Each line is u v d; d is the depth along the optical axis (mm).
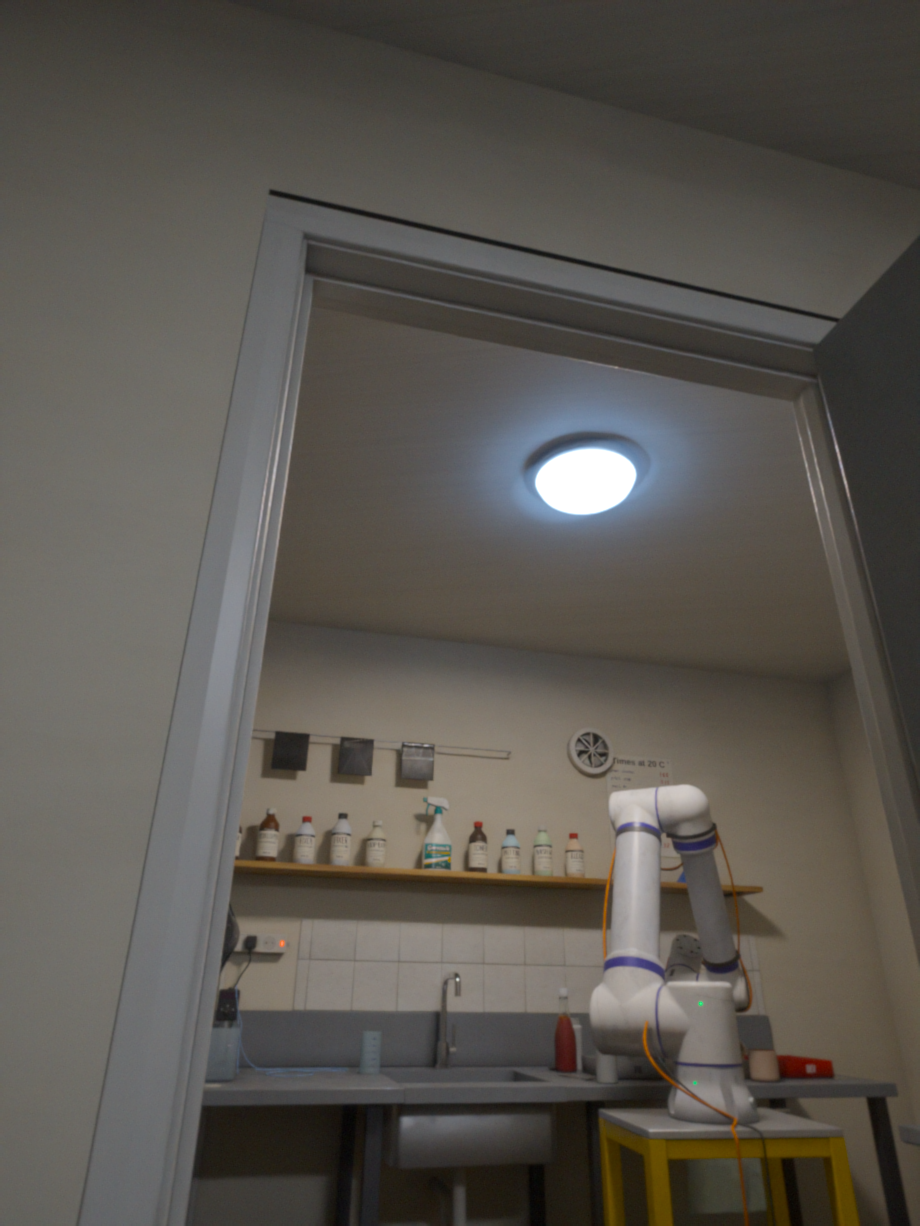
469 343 1759
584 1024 2719
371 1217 1880
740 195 1262
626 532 2468
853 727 3420
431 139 1131
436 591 2852
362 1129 2449
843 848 3286
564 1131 2582
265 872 2643
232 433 833
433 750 2977
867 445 1011
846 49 1202
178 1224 589
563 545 2545
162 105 1025
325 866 2587
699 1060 1777
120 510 764
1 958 585
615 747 3232
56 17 1049
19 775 641
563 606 2947
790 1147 1645
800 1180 2692
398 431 2039
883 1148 2238
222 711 707
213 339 881
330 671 3074
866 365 1033
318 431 2044
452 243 1046
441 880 2762
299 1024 2511
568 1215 2483
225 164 1006
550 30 1184
